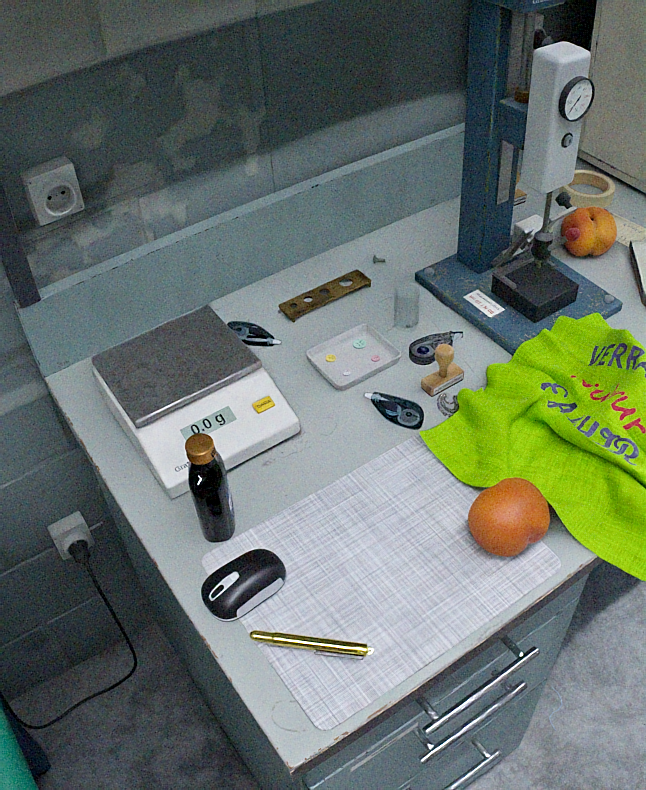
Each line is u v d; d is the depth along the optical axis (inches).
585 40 56.37
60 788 57.70
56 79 36.73
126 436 40.98
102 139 39.97
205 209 46.45
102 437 41.02
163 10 37.57
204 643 32.72
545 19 52.62
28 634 59.42
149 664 65.34
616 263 49.24
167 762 59.13
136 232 44.74
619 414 36.26
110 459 39.91
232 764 58.85
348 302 47.72
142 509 37.55
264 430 38.88
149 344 41.51
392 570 34.29
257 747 42.50
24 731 55.59
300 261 50.78
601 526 35.11
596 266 49.09
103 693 63.53
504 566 34.04
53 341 43.46
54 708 62.63
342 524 36.20
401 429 40.25
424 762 35.24
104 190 41.84
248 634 32.58
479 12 37.43
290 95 44.87
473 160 43.28
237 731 48.45
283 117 45.53
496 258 45.32
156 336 41.94
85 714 62.21
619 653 63.24
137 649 66.39
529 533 32.78
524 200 54.54
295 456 39.39
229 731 54.00
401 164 50.77
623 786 55.27
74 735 60.90
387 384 42.59
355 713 29.81
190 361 40.37
